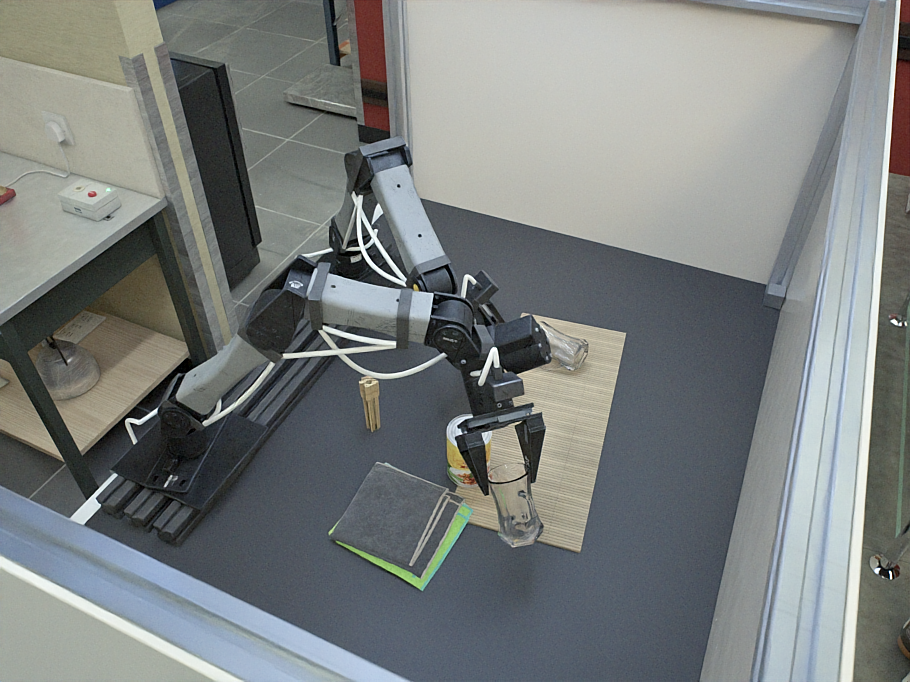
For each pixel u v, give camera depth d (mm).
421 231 1238
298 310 1006
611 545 1199
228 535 1215
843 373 609
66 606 467
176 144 2098
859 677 1018
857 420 565
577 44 1534
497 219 1886
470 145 1795
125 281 2532
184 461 1255
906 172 2942
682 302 1645
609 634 1091
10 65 2059
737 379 1471
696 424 1386
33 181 2208
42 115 2119
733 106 1478
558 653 1071
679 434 1368
